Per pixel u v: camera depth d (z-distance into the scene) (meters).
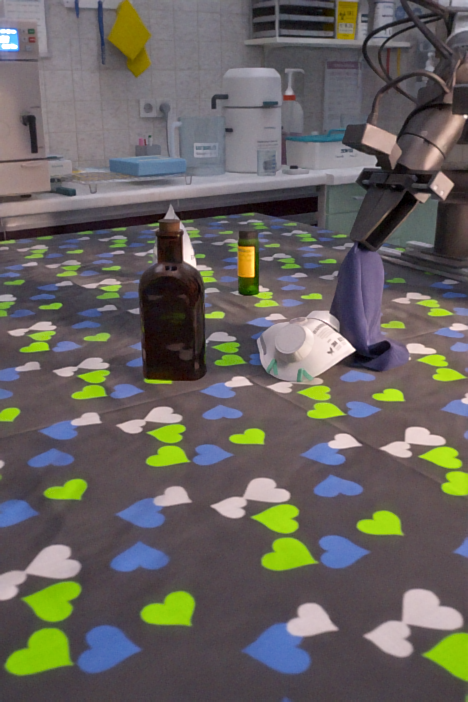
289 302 1.120
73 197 2.270
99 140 2.848
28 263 1.386
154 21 2.843
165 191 2.437
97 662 0.422
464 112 0.584
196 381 0.824
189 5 2.906
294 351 0.811
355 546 0.527
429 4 0.947
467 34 0.890
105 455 0.661
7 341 0.960
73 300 1.142
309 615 0.458
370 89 3.537
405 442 0.679
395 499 0.586
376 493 0.595
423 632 0.442
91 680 0.409
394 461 0.645
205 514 0.568
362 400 0.770
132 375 0.843
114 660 0.423
